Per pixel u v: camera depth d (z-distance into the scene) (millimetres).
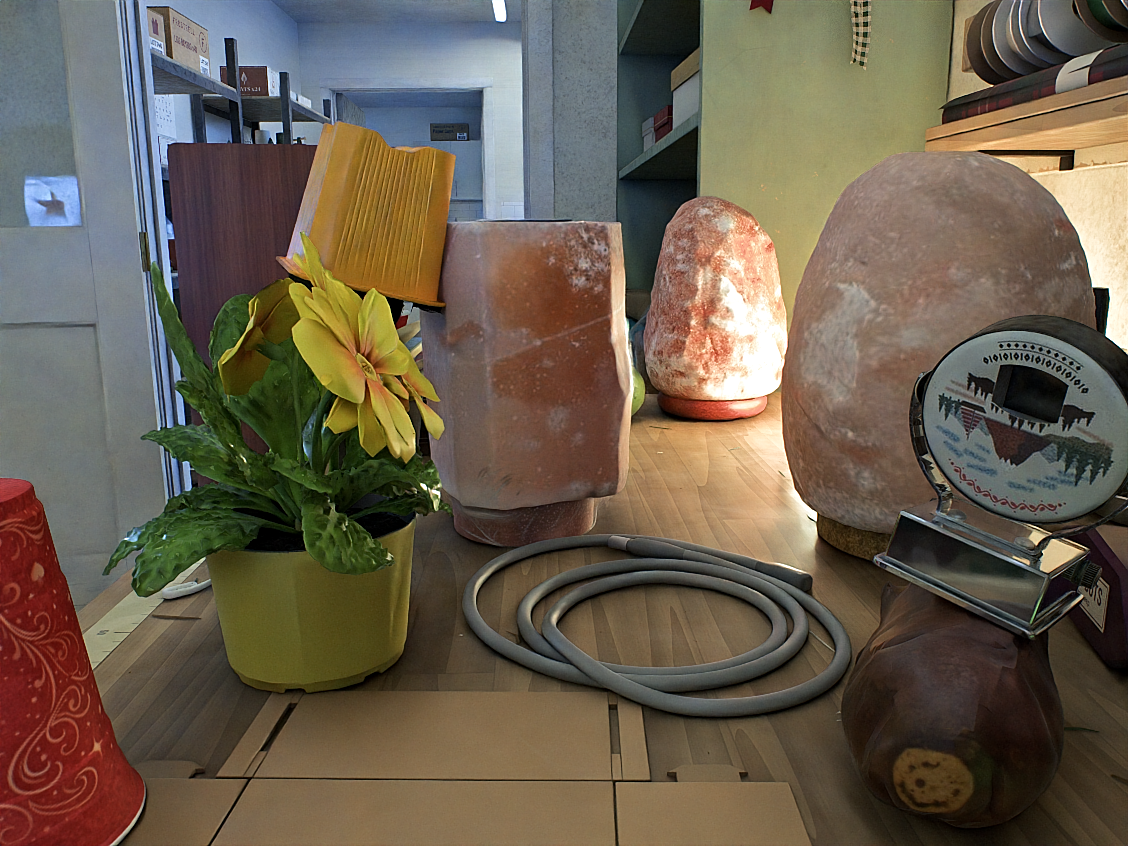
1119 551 379
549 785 295
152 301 2310
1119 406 267
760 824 275
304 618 345
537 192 2275
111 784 268
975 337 294
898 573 313
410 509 380
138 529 354
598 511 596
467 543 536
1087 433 276
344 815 280
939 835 272
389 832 272
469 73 5718
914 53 1062
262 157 1666
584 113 2252
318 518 314
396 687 365
